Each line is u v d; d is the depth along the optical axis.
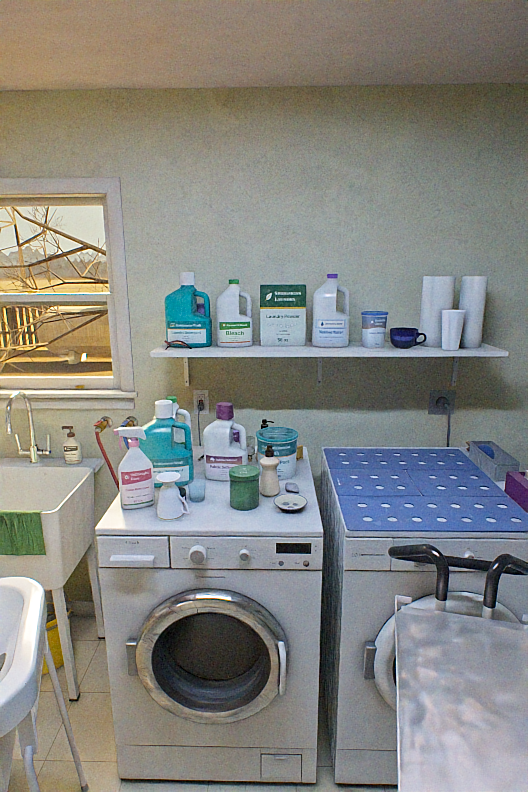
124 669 1.614
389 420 2.290
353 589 1.518
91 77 1.860
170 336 2.037
